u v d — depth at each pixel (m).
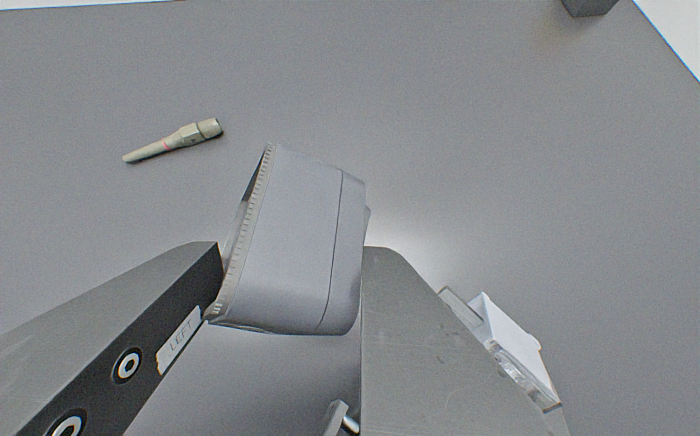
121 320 0.067
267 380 0.257
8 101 0.369
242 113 0.372
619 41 0.449
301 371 0.260
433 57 0.423
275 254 0.075
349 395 0.254
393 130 0.369
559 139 0.371
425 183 0.340
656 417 0.254
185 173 0.336
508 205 0.332
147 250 0.299
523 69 0.418
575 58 0.431
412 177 0.342
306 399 0.252
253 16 0.447
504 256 0.308
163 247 0.301
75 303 0.074
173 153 0.346
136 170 0.335
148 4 0.451
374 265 0.090
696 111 0.396
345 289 0.082
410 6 0.467
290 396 0.252
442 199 0.332
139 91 0.382
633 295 0.295
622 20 0.469
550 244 0.314
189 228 0.310
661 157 0.364
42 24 0.426
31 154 0.340
